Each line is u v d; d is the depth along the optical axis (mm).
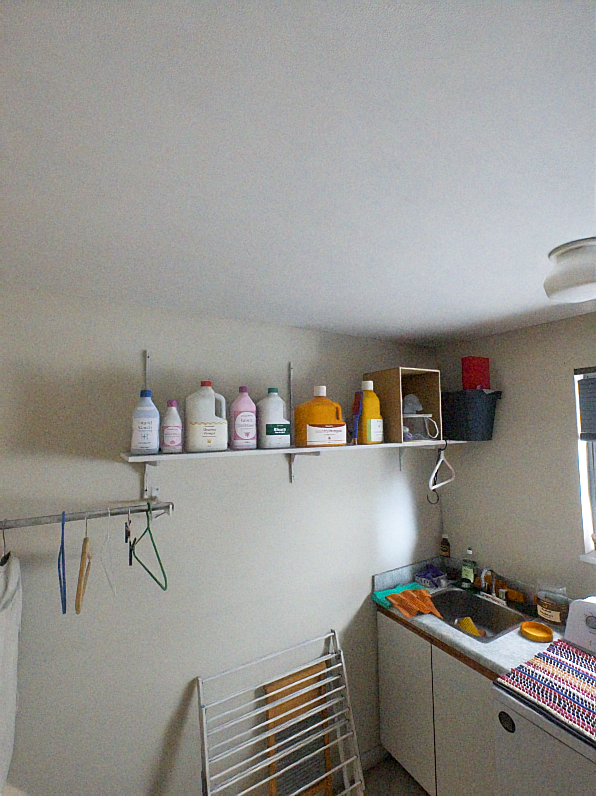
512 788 1280
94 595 1426
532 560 1979
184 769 1550
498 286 1423
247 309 1663
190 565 1616
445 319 1866
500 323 1955
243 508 1758
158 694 1518
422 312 1743
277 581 1824
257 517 1792
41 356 1389
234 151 705
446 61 535
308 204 878
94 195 833
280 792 1690
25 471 1341
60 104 598
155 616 1531
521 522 2032
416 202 876
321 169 758
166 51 516
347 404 2121
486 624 2022
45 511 1364
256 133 663
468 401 2031
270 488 1837
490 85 575
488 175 784
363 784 1722
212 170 757
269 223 958
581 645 1550
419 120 639
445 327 2022
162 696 1525
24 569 1321
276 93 583
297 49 515
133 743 1460
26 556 1327
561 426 1875
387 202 874
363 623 2077
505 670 1454
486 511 2208
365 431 1808
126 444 1517
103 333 1501
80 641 1393
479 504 2247
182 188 813
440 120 640
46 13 467
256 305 1609
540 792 1204
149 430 1343
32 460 1354
